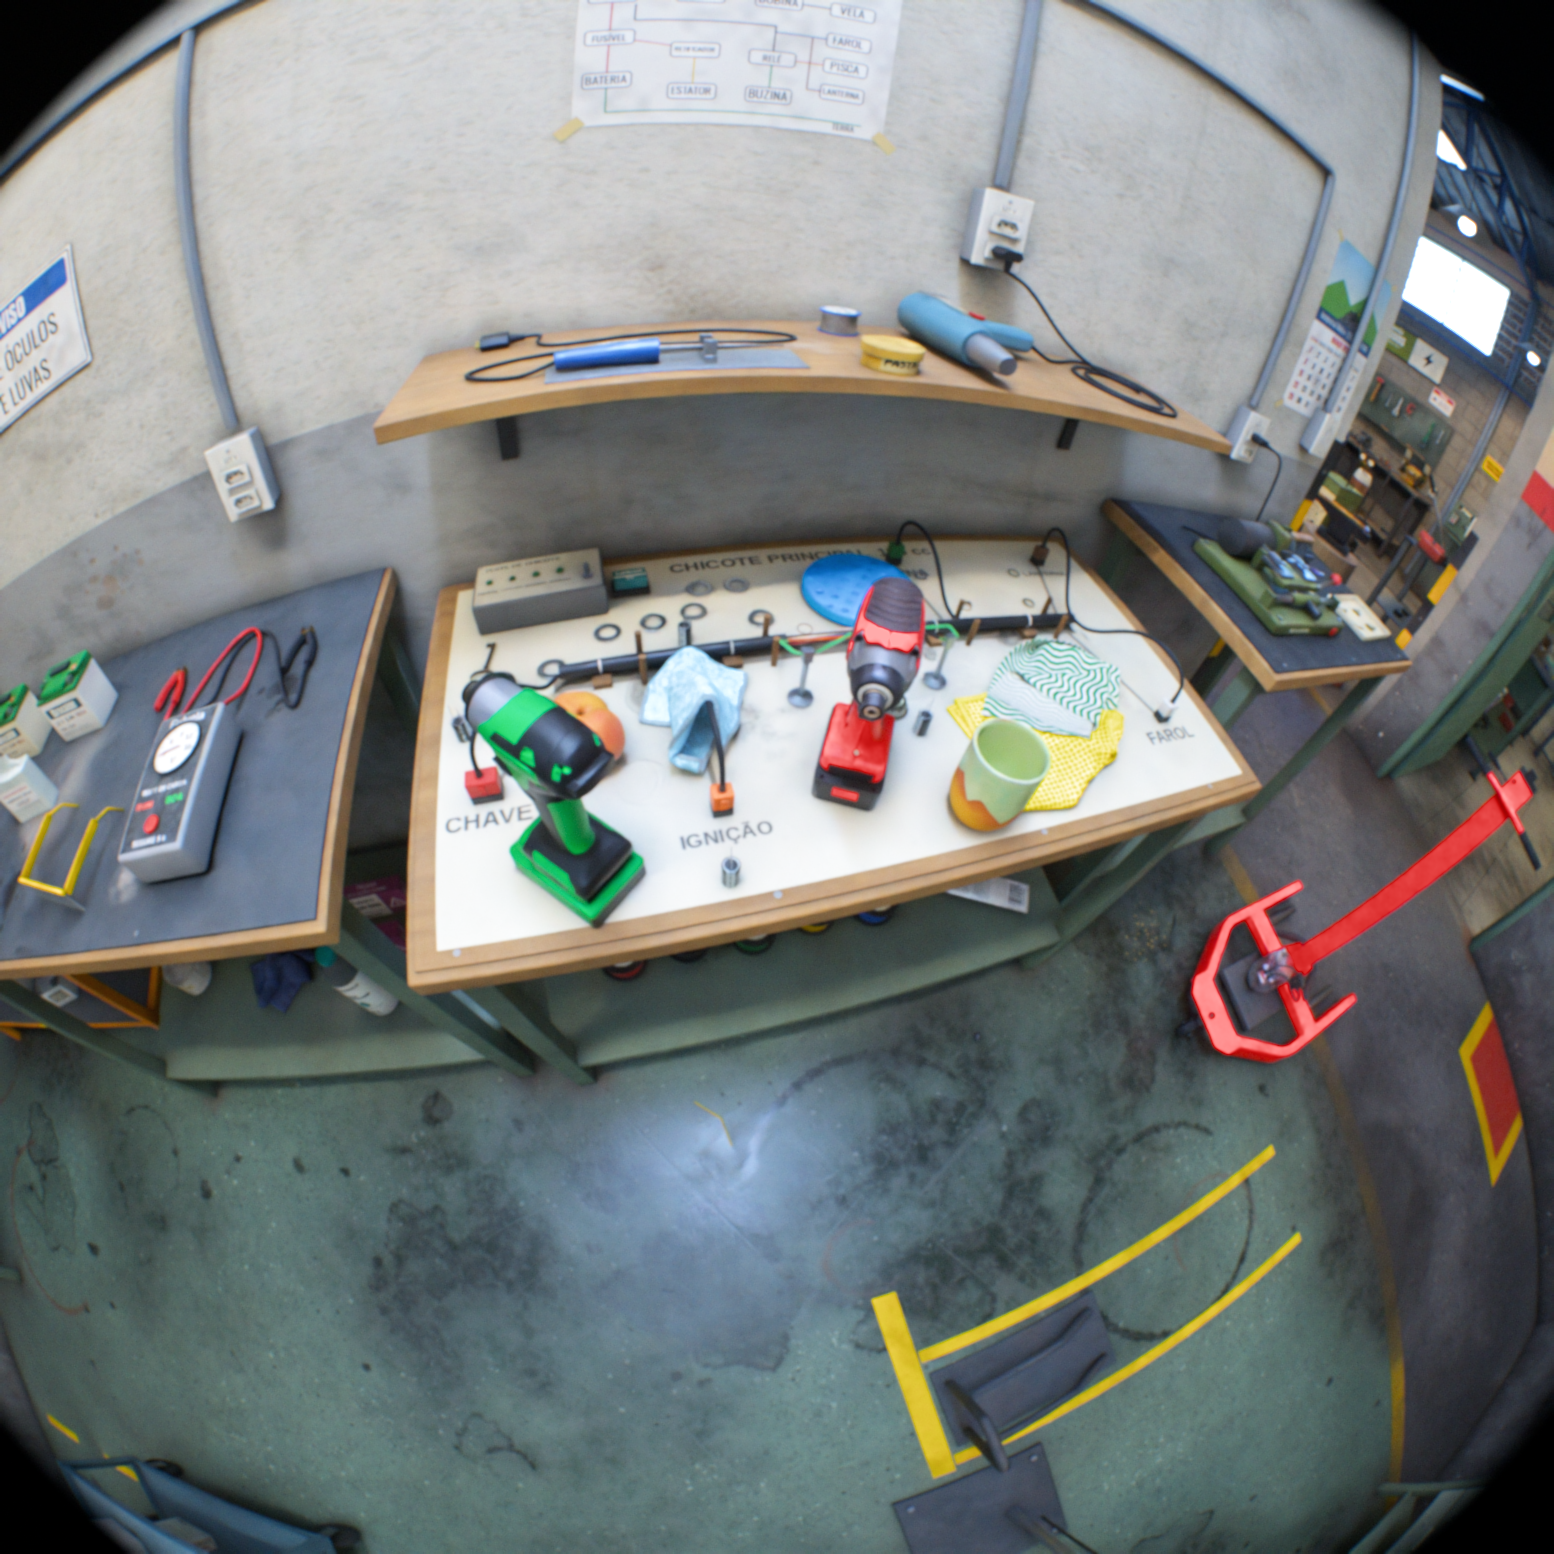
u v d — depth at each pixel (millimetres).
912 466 891
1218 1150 1121
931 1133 1169
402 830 1271
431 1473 574
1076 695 776
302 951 1014
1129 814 687
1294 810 1791
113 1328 456
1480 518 1133
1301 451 959
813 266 595
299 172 283
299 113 212
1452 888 1644
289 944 467
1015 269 591
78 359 276
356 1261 857
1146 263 605
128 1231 676
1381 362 3188
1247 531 844
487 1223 973
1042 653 817
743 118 407
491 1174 1036
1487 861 1766
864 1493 667
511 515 785
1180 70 279
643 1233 1008
